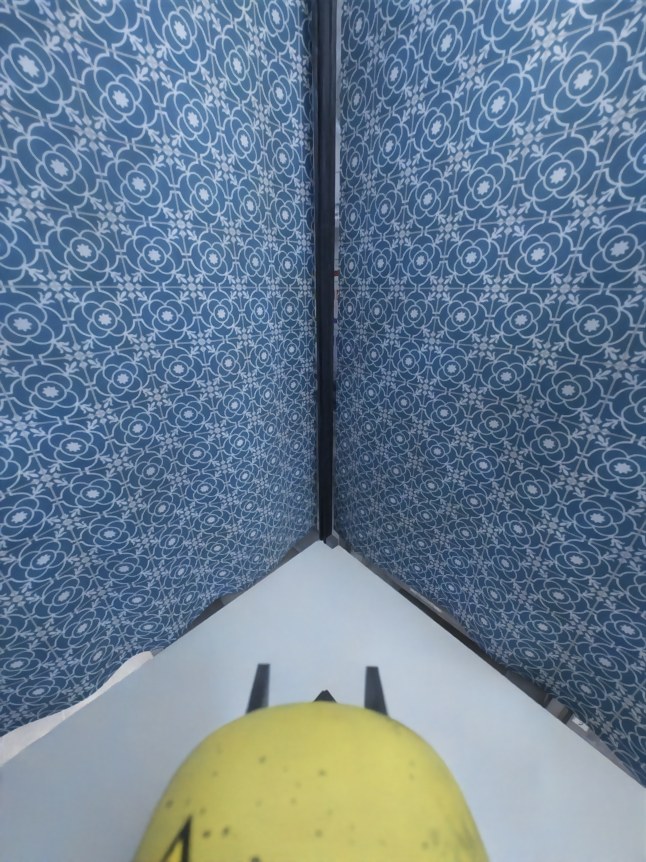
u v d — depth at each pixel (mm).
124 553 363
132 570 376
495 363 330
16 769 332
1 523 280
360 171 374
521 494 346
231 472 435
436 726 366
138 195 280
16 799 313
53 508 311
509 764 337
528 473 334
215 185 314
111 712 377
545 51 233
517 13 234
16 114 215
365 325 431
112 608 390
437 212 317
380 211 364
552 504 318
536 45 234
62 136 237
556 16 224
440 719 372
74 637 358
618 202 231
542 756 343
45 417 281
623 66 213
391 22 300
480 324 325
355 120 361
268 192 366
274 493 519
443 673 417
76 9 224
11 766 334
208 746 69
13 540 290
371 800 56
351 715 72
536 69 238
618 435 262
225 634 462
